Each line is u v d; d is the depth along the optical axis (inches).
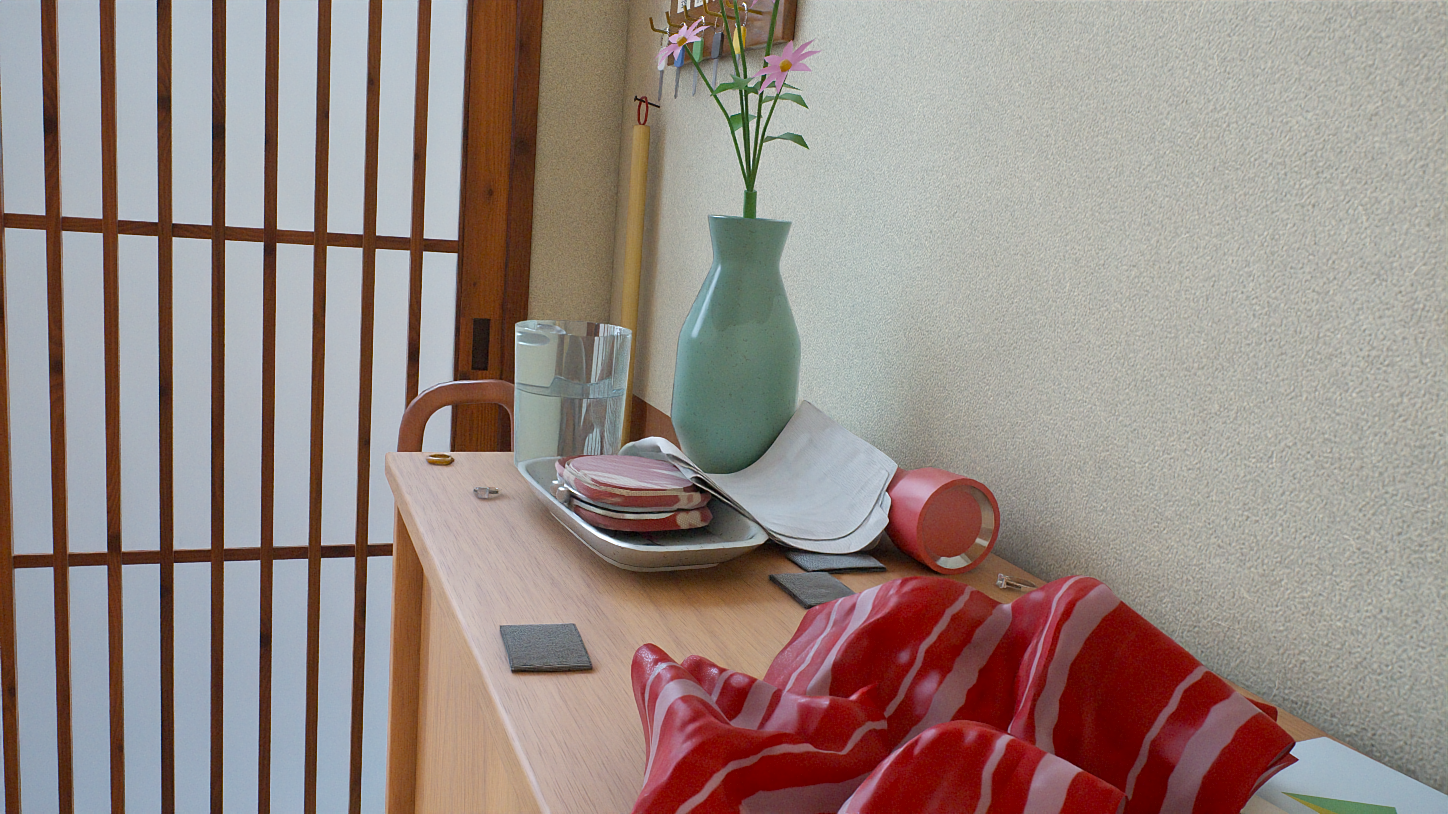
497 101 63.88
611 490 28.73
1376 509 21.43
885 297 38.19
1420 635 20.60
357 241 63.25
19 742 62.38
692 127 55.23
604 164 66.03
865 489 31.56
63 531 60.53
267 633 65.14
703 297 37.13
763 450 37.23
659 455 32.84
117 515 61.28
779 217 45.97
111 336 59.56
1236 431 24.50
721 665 22.68
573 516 28.45
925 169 35.97
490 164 64.39
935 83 35.48
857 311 39.95
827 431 34.41
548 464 33.95
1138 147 27.29
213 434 62.15
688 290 55.55
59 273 58.21
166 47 57.93
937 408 35.23
